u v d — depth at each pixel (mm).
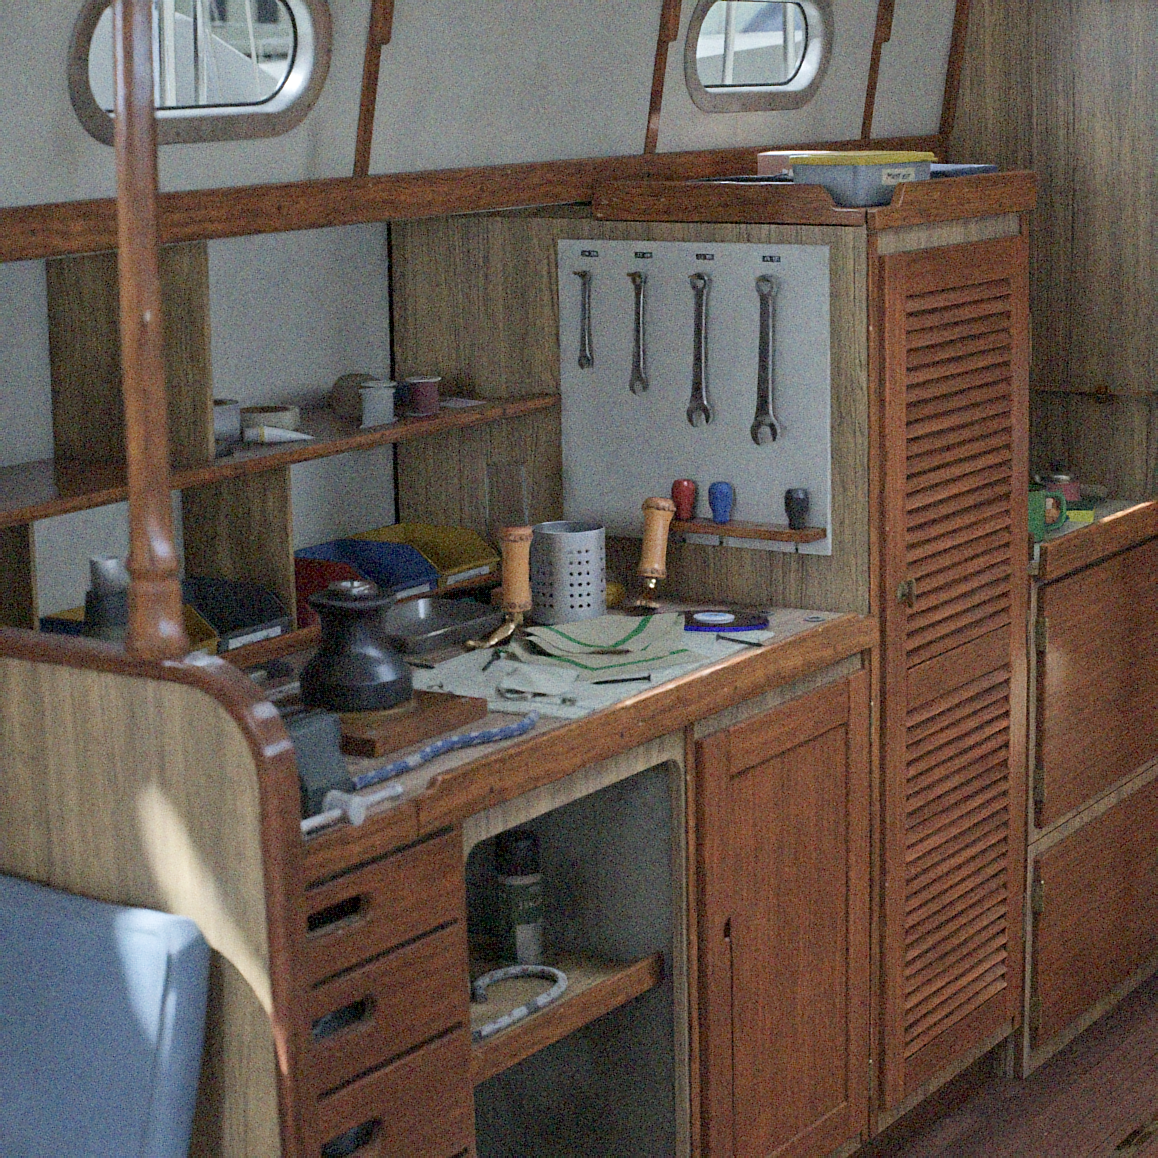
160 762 2419
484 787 2910
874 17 4512
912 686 3823
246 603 3620
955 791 3997
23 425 3393
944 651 3907
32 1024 2416
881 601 3738
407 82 3434
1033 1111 4217
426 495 4071
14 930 2447
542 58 3687
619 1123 3467
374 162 3414
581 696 3248
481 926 3529
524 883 3371
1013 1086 4325
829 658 3588
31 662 2484
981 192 3897
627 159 3905
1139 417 4729
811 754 3585
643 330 3819
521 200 3679
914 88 4705
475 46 3543
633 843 3384
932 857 3938
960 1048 4078
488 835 2959
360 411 3780
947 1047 4035
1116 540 4427
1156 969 4862
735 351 3749
